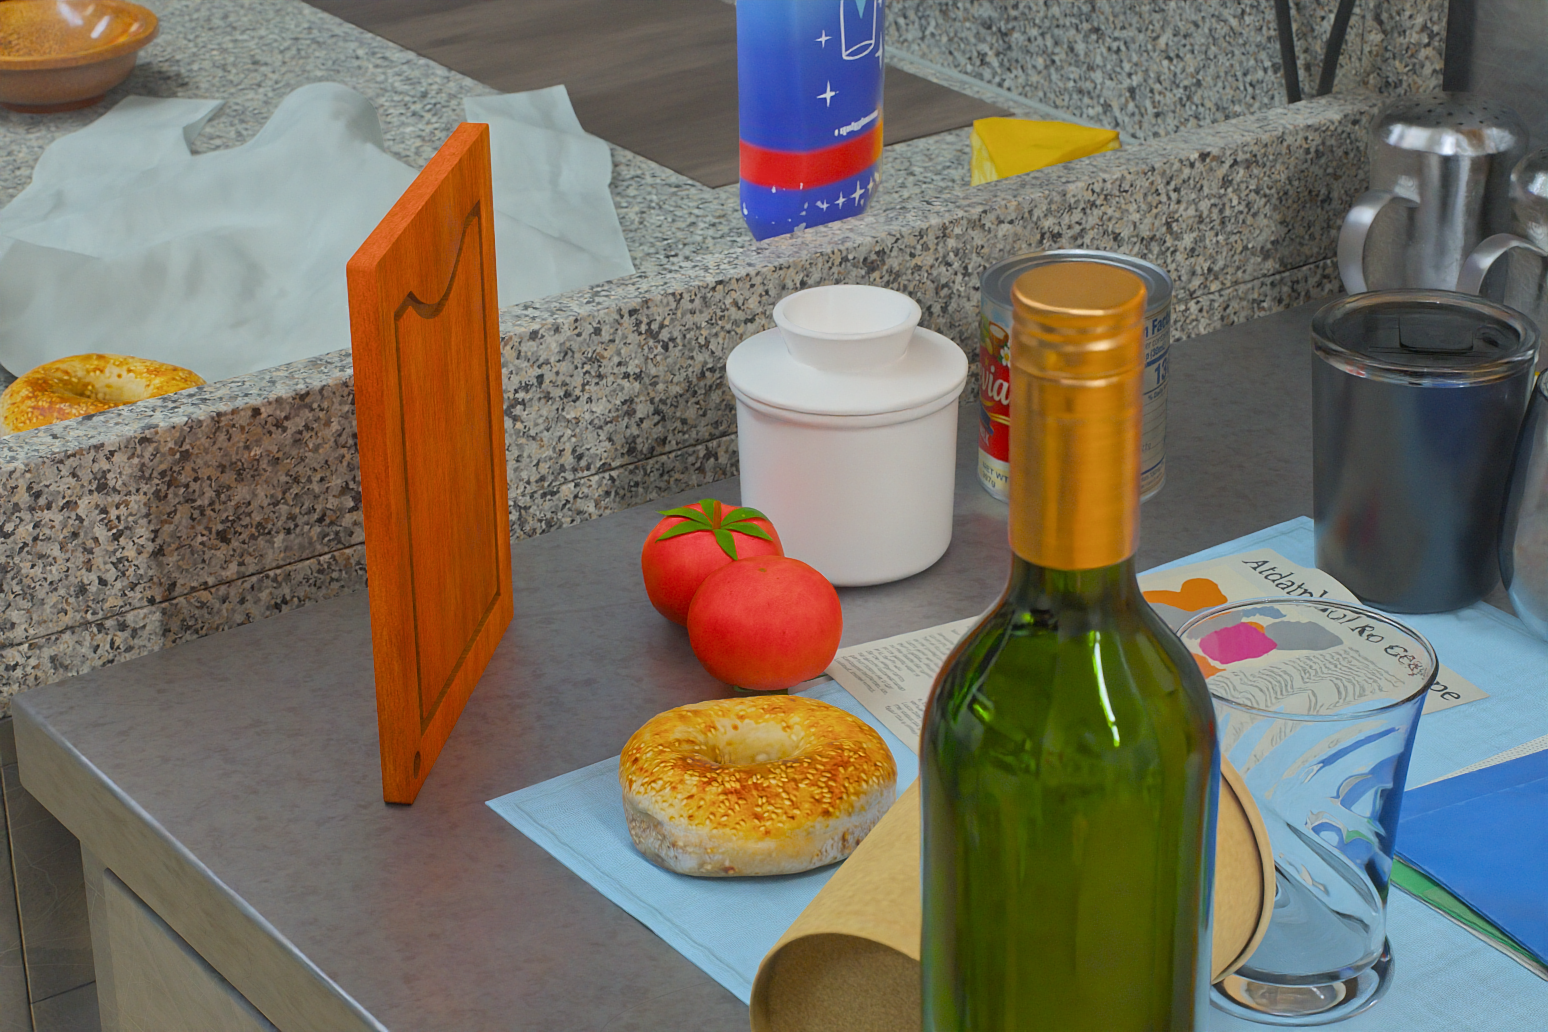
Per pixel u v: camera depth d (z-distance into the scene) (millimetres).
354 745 1208
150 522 1302
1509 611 1297
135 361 1462
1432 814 1139
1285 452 1439
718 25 2038
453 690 1215
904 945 911
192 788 1181
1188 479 1415
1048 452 762
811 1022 959
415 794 1171
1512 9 1627
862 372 1297
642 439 1435
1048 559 773
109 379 1454
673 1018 1043
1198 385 1509
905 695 1235
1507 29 1633
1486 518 1275
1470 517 1270
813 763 1125
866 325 1334
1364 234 1500
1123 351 752
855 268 1474
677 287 1421
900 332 1293
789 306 1321
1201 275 1606
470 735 1214
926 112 1876
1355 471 1271
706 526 1277
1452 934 1081
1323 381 1271
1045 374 753
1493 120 1508
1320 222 1644
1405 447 1254
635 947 1081
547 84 1932
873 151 1549
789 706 1159
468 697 1238
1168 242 1585
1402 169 1511
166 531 1307
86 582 1294
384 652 1142
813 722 1150
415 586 1155
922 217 1498
